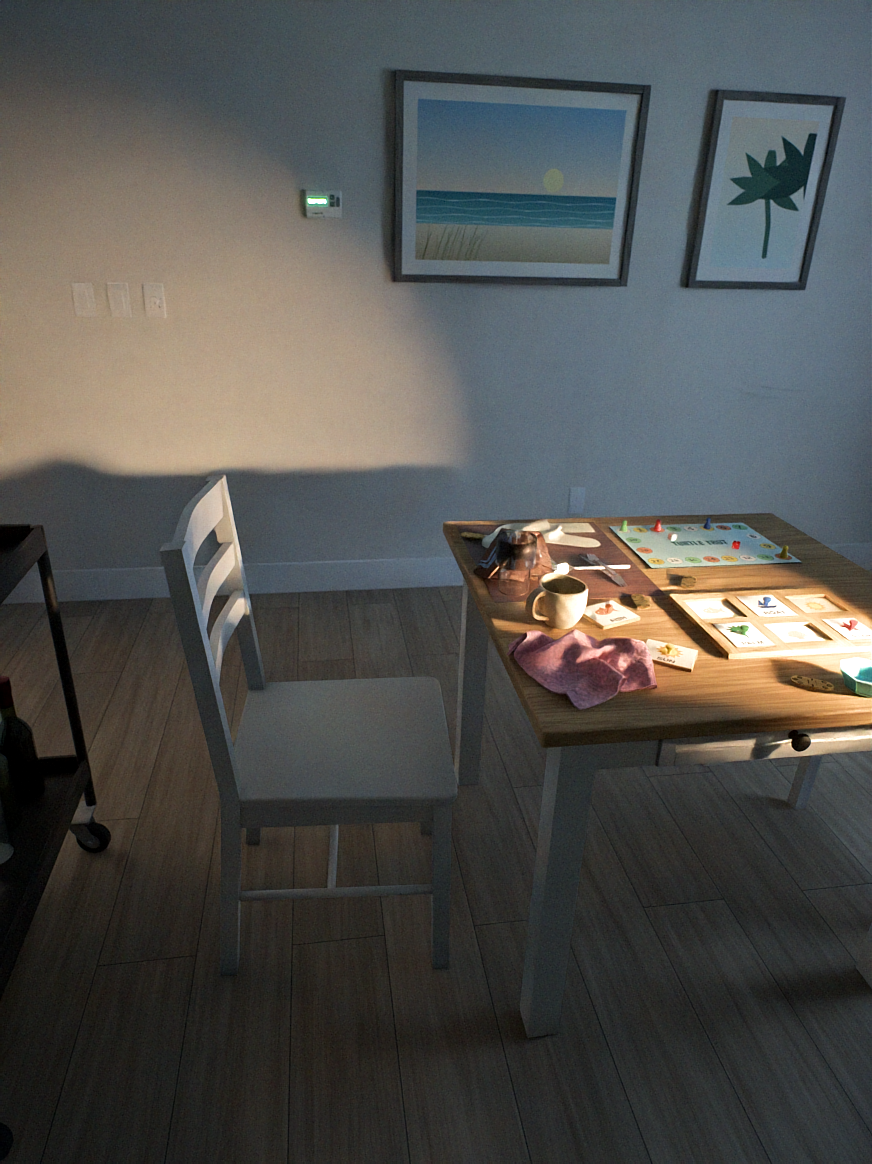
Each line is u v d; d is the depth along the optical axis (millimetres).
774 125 2773
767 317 3077
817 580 1632
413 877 1817
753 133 2773
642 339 3037
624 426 3175
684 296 2992
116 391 2820
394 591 3278
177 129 2516
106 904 1720
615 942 1663
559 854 1273
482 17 2516
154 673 2621
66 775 1789
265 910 1717
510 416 3084
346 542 3200
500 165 2691
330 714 1638
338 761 1493
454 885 1798
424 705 1679
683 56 2651
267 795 1397
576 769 1203
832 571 1680
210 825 1958
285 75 2500
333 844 1624
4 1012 1478
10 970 1329
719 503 3391
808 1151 1289
